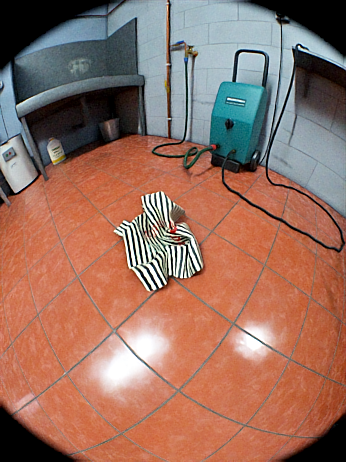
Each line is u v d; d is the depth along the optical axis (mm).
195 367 226
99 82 597
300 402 109
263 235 450
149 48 525
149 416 143
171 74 704
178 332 277
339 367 125
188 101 845
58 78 525
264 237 445
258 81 451
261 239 439
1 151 413
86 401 140
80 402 133
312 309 275
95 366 208
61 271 355
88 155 1057
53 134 990
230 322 287
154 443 87
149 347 253
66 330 250
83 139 1354
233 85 420
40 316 254
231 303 316
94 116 1252
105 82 631
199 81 662
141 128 1271
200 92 734
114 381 192
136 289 339
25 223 501
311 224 496
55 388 135
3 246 397
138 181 659
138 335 269
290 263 378
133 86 864
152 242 407
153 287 304
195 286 347
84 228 467
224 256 401
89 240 433
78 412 109
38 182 833
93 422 101
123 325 281
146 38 425
